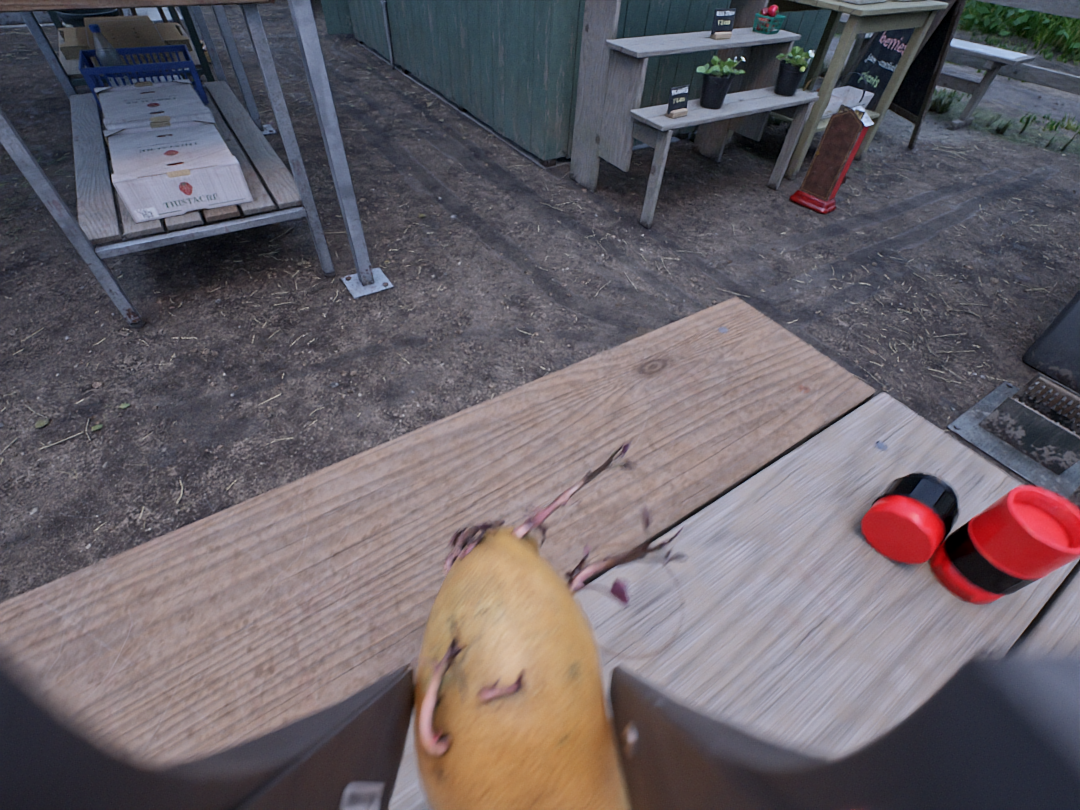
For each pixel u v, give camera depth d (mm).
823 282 2041
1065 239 2434
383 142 2805
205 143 1659
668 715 87
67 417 1348
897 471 357
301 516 306
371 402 1446
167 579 275
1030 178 2981
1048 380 1489
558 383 400
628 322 1781
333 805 77
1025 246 2363
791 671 261
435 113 3177
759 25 2280
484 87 2850
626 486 335
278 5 5205
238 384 1467
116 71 2015
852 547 313
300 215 1669
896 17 2377
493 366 1581
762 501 333
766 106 2189
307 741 71
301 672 248
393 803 215
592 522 315
